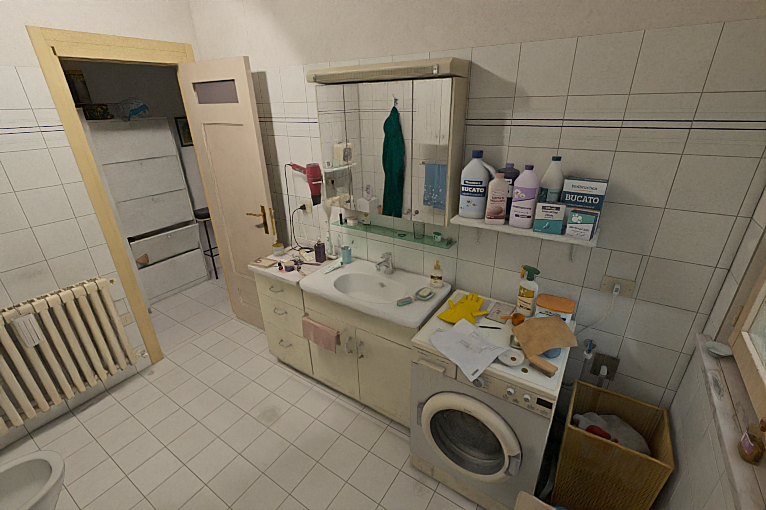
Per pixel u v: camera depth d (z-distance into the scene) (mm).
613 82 1286
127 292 2413
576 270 1593
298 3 1907
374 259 2258
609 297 1556
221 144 2450
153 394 2393
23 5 1753
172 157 3361
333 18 1823
